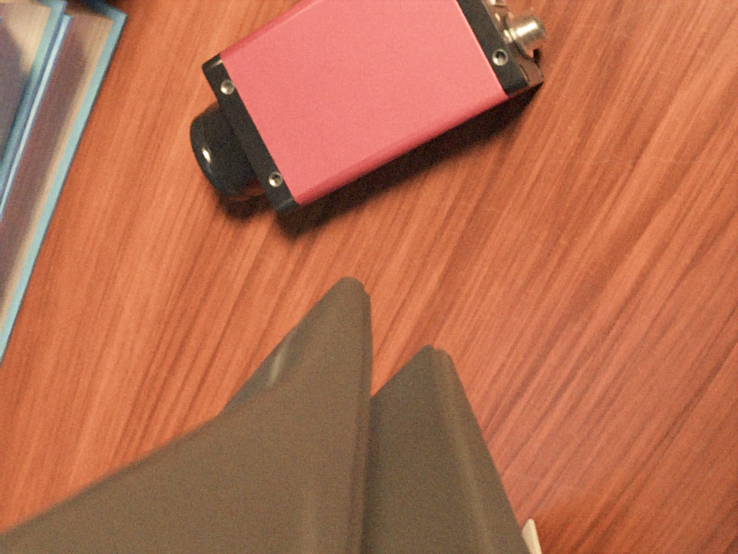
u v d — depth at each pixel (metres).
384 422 0.089
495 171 0.252
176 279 0.291
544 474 0.268
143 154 0.284
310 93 0.232
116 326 0.302
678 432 0.253
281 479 0.052
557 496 0.269
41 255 0.305
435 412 0.081
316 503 0.052
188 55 0.271
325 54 0.229
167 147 0.281
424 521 0.072
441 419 0.080
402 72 0.224
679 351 0.247
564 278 0.253
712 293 0.241
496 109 0.247
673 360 0.249
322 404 0.063
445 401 0.083
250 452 0.052
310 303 0.278
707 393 0.248
